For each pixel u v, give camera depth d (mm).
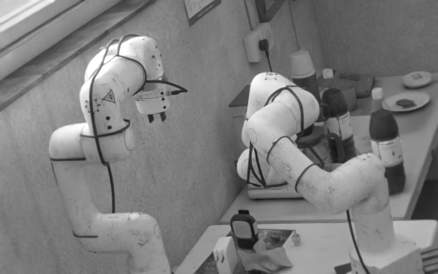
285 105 1809
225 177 2735
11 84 1852
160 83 1860
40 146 1883
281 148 1740
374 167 1745
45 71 1883
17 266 1784
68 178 1725
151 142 2327
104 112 1638
